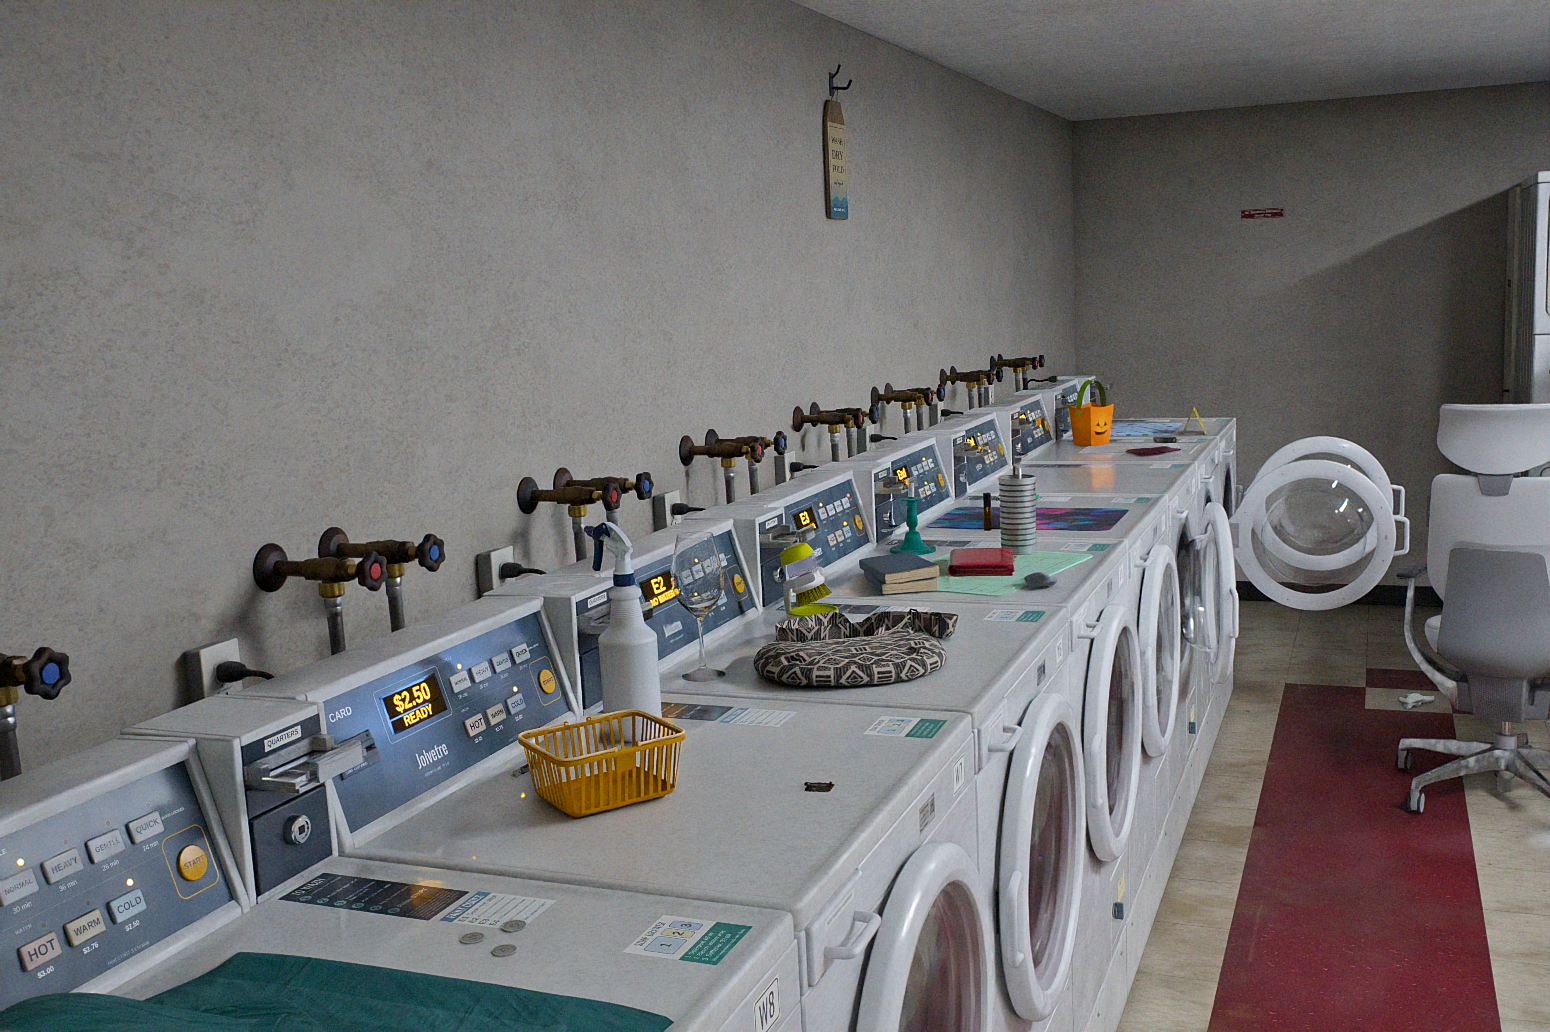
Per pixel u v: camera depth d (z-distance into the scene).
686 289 3.389
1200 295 7.461
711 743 2.014
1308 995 3.507
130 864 1.425
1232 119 7.274
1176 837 4.369
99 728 1.846
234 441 2.057
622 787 1.843
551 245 2.836
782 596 2.886
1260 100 7.006
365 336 2.320
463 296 2.566
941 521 3.727
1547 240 5.882
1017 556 3.217
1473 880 4.102
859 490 3.416
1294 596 5.184
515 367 2.723
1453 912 3.910
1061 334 7.383
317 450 2.218
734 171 3.631
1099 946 3.110
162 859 1.459
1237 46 5.209
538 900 1.519
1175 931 3.877
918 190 5.074
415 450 2.444
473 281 2.593
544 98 2.805
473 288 2.594
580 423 2.948
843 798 1.775
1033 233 6.758
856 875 1.614
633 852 1.637
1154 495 3.981
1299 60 5.657
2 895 1.296
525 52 2.740
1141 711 3.287
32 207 1.744
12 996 1.282
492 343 2.652
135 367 1.892
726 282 3.596
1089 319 7.684
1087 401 5.935
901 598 2.852
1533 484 4.280
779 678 2.267
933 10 4.215
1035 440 5.079
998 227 6.140
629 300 3.133
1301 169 7.194
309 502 2.203
